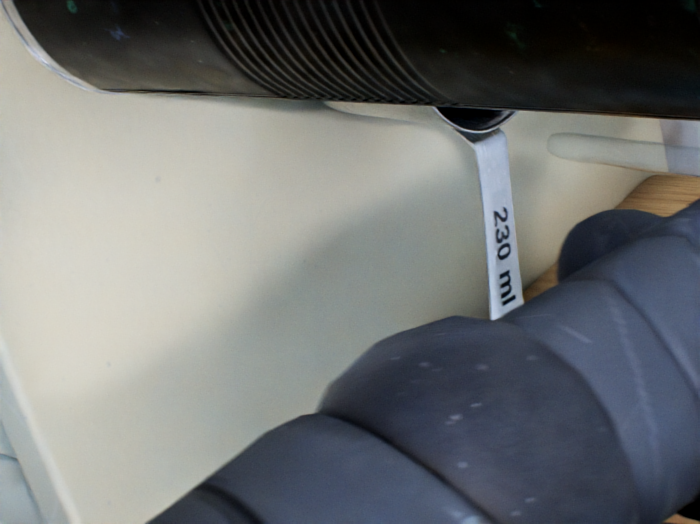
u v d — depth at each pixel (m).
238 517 0.084
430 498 0.085
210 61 0.350
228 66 0.349
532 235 0.587
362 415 0.091
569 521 0.089
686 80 0.273
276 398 0.480
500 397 0.089
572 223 0.609
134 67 0.371
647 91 0.283
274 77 0.346
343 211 0.496
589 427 0.091
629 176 0.642
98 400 0.422
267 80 0.350
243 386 0.468
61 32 0.372
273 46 0.330
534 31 0.282
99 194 0.414
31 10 0.372
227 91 0.368
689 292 0.098
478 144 0.465
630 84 0.284
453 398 0.089
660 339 0.096
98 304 0.418
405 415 0.090
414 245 0.528
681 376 0.095
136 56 0.364
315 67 0.331
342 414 0.093
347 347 0.505
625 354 0.095
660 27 0.264
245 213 0.460
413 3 0.295
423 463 0.088
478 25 0.289
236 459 0.092
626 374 0.094
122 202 0.421
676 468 0.095
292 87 0.349
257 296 0.468
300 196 0.479
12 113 0.387
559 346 0.094
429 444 0.088
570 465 0.090
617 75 0.283
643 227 0.158
